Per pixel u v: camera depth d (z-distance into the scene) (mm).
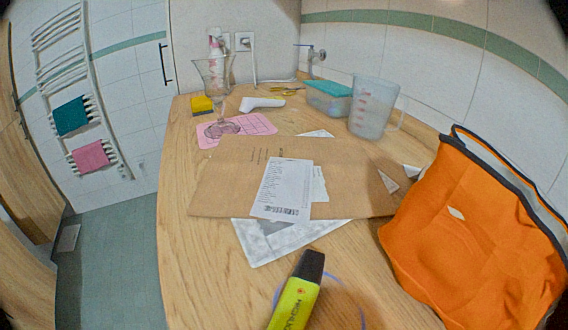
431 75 341
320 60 717
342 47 590
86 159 874
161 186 265
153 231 1114
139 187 1323
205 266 171
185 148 357
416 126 419
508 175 80
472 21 173
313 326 125
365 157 327
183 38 579
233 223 216
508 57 130
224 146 349
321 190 259
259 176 280
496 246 60
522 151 155
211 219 223
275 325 113
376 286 152
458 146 95
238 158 314
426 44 317
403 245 136
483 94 226
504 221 59
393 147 381
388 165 325
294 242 197
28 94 387
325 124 459
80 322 386
